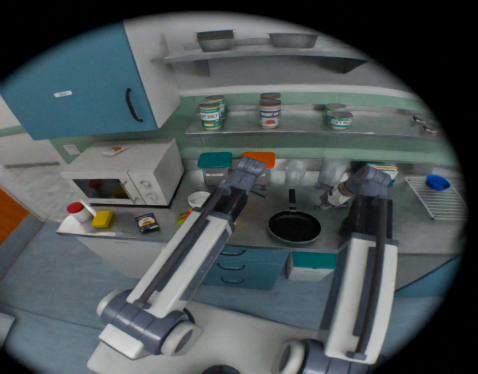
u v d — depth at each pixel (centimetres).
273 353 43.9
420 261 103.8
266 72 80.6
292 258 139.4
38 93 67.3
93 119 75.4
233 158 121.1
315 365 28.2
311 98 86.8
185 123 107.5
